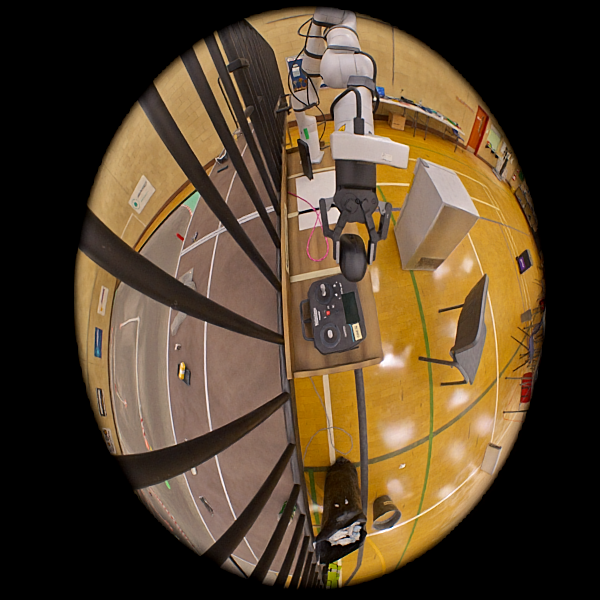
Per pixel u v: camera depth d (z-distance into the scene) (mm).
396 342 1242
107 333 3127
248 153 1166
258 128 387
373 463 959
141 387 1610
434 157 1873
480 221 1327
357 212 237
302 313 423
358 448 1040
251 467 473
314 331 398
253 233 800
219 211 210
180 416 580
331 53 83
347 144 116
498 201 1298
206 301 165
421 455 850
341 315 397
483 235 1260
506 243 1054
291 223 563
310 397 1250
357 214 239
